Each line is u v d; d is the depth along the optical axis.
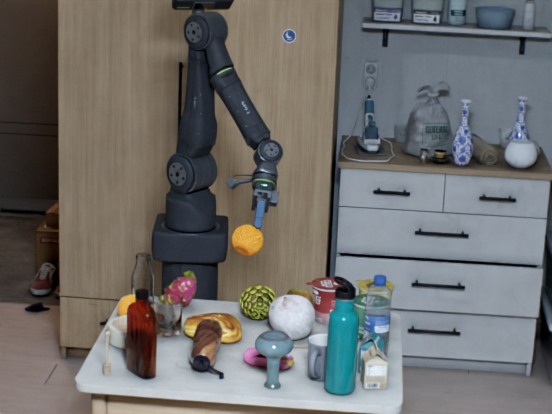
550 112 5.111
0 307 5.467
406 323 4.935
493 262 5.193
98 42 4.597
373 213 4.830
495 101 5.120
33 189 6.787
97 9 4.566
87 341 4.913
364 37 5.099
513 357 4.933
